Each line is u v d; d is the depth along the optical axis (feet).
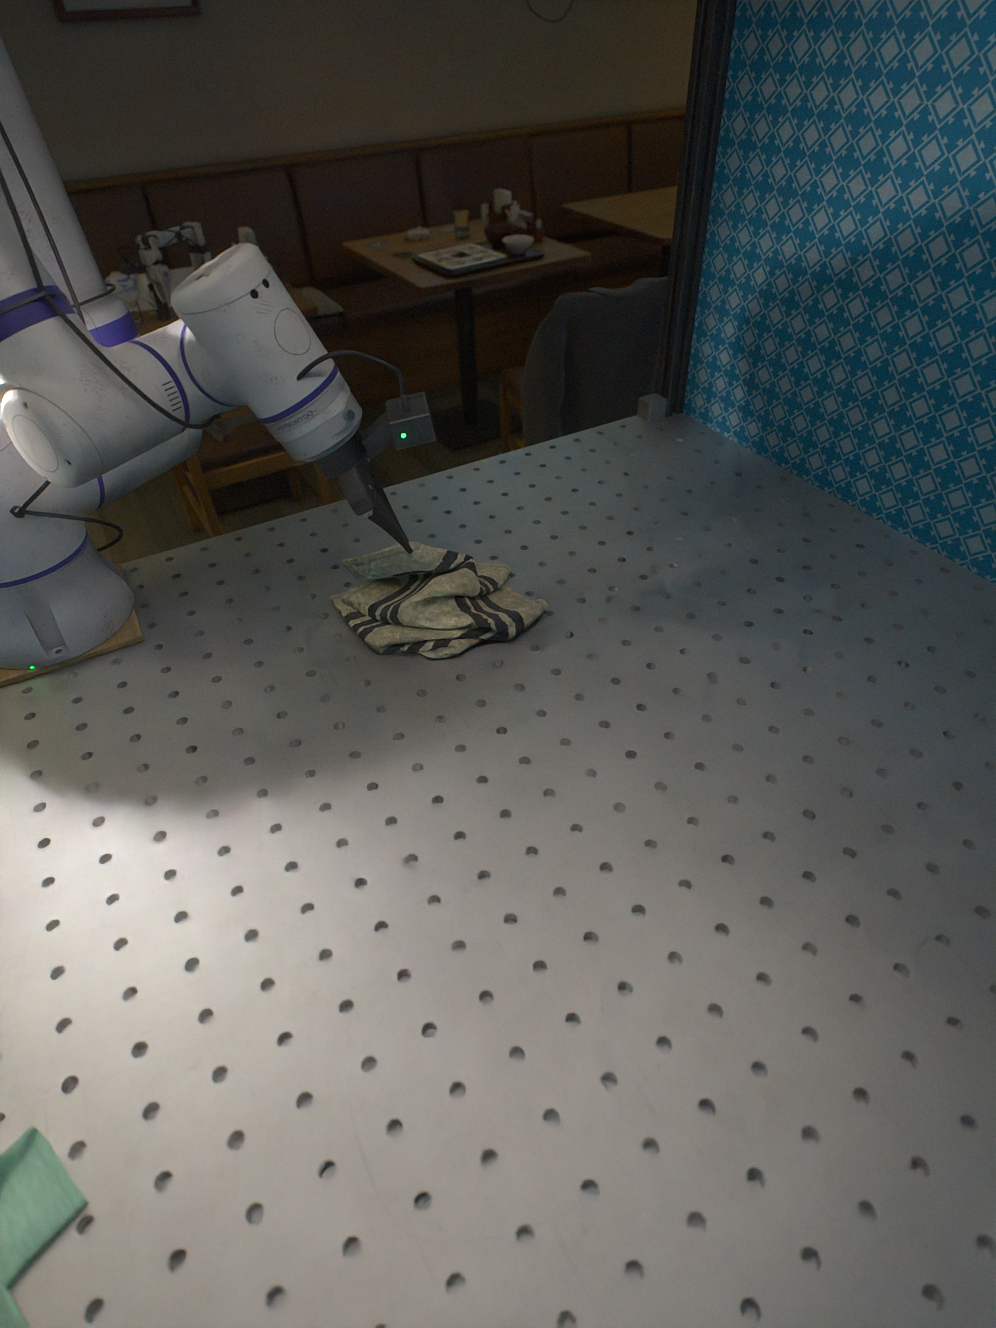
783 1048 1.909
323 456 2.653
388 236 10.147
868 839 2.360
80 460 2.304
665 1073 1.875
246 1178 1.738
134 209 9.936
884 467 3.595
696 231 4.063
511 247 8.961
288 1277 1.601
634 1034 1.947
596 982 2.051
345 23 10.264
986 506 3.224
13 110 2.530
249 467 7.622
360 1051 1.938
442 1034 1.963
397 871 2.331
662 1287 1.568
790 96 3.378
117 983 2.094
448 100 11.410
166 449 3.237
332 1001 2.037
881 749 2.631
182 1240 1.655
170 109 9.863
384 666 3.042
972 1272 1.569
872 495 3.707
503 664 3.028
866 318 3.418
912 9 2.831
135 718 2.868
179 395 2.534
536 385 7.442
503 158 11.877
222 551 3.717
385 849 2.392
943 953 2.079
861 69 3.068
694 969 2.069
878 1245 1.608
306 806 2.530
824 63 3.193
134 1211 1.697
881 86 3.022
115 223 9.894
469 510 3.930
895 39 2.918
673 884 2.266
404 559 3.110
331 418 2.563
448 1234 1.647
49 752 2.752
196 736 2.788
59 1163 1.763
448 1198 1.696
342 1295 1.576
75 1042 1.979
